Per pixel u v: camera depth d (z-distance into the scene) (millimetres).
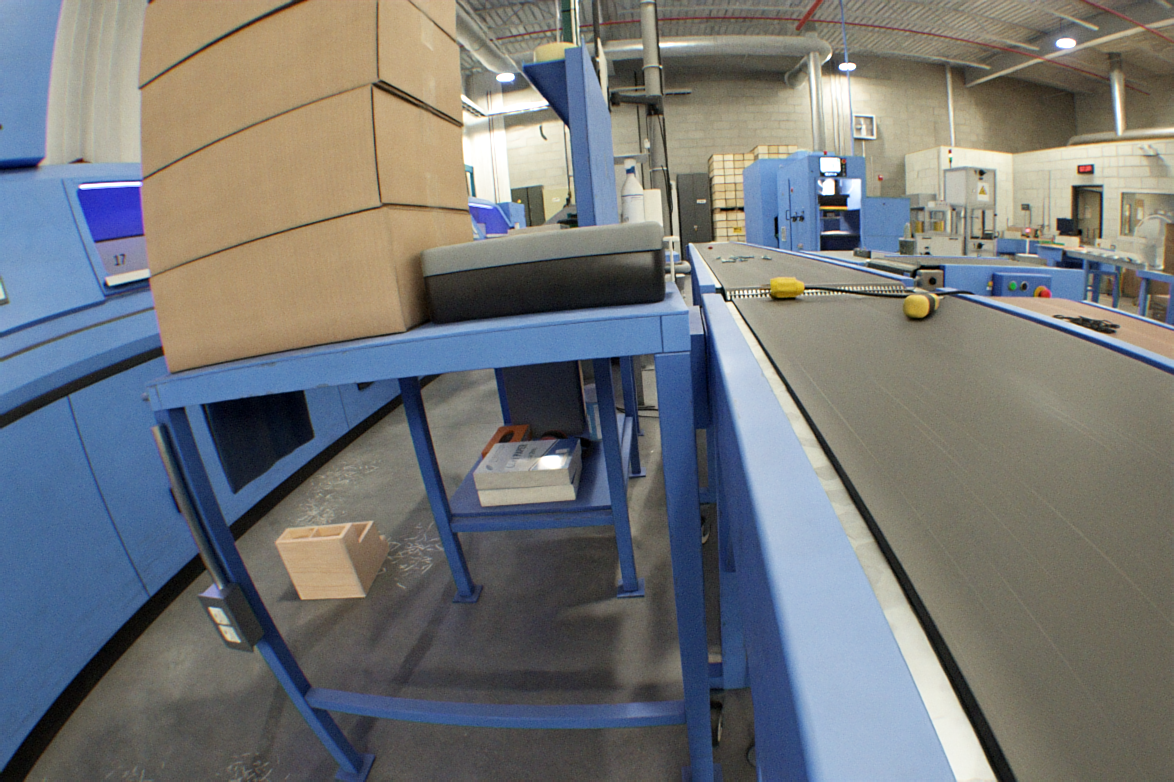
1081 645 118
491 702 1048
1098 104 9711
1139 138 7195
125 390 1121
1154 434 242
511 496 1387
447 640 1245
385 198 508
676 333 524
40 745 462
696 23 8686
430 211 630
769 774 170
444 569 1561
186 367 539
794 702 121
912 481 230
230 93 428
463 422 2950
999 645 128
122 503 1069
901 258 1666
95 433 976
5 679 416
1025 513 191
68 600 757
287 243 502
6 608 503
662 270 577
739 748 915
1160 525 161
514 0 6795
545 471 1367
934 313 655
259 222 491
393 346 511
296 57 427
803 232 6695
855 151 11221
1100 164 7009
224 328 528
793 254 2211
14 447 633
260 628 644
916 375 389
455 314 581
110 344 1045
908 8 7391
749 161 10372
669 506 593
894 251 6634
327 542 1326
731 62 10403
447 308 578
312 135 462
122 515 1061
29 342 706
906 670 123
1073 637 122
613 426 1250
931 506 207
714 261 1962
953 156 9654
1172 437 234
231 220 485
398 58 491
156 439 505
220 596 579
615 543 1680
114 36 1683
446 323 588
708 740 756
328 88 449
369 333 550
